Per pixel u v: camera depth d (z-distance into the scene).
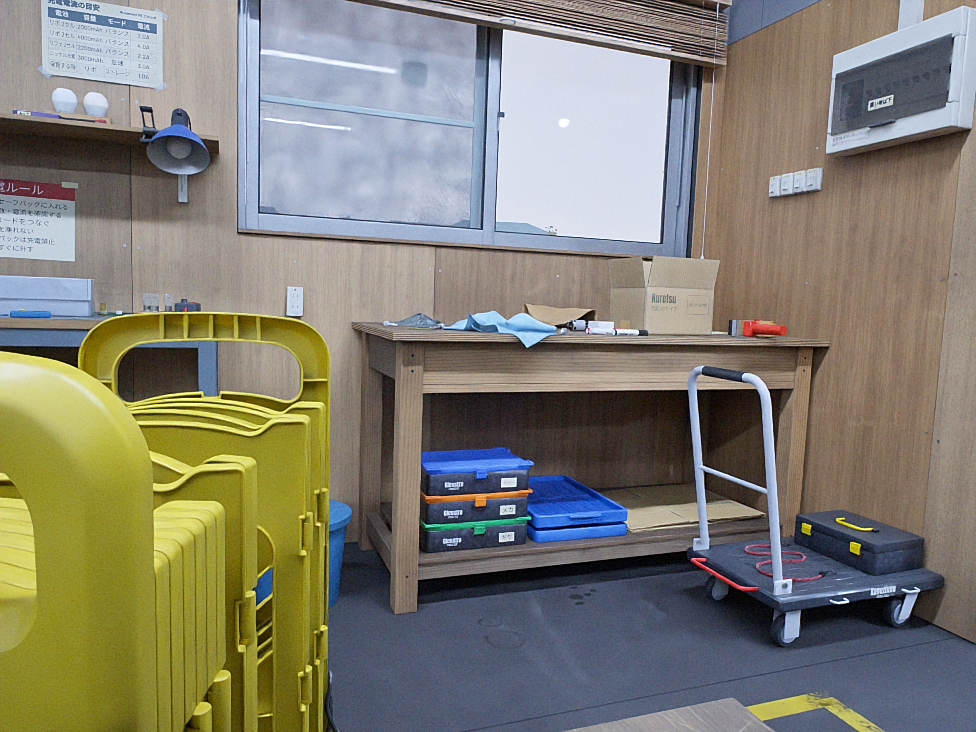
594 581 2.102
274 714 0.709
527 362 1.900
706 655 1.679
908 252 1.958
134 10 1.971
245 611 0.515
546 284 2.503
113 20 1.956
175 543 0.346
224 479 0.496
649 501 2.412
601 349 1.976
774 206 2.436
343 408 2.295
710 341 2.049
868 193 2.080
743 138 2.581
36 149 1.926
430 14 2.226
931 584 1.826
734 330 2.188
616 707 1.448
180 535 0.355
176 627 0.343
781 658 1.678
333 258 2.234
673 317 2.117
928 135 1.870
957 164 1.828
